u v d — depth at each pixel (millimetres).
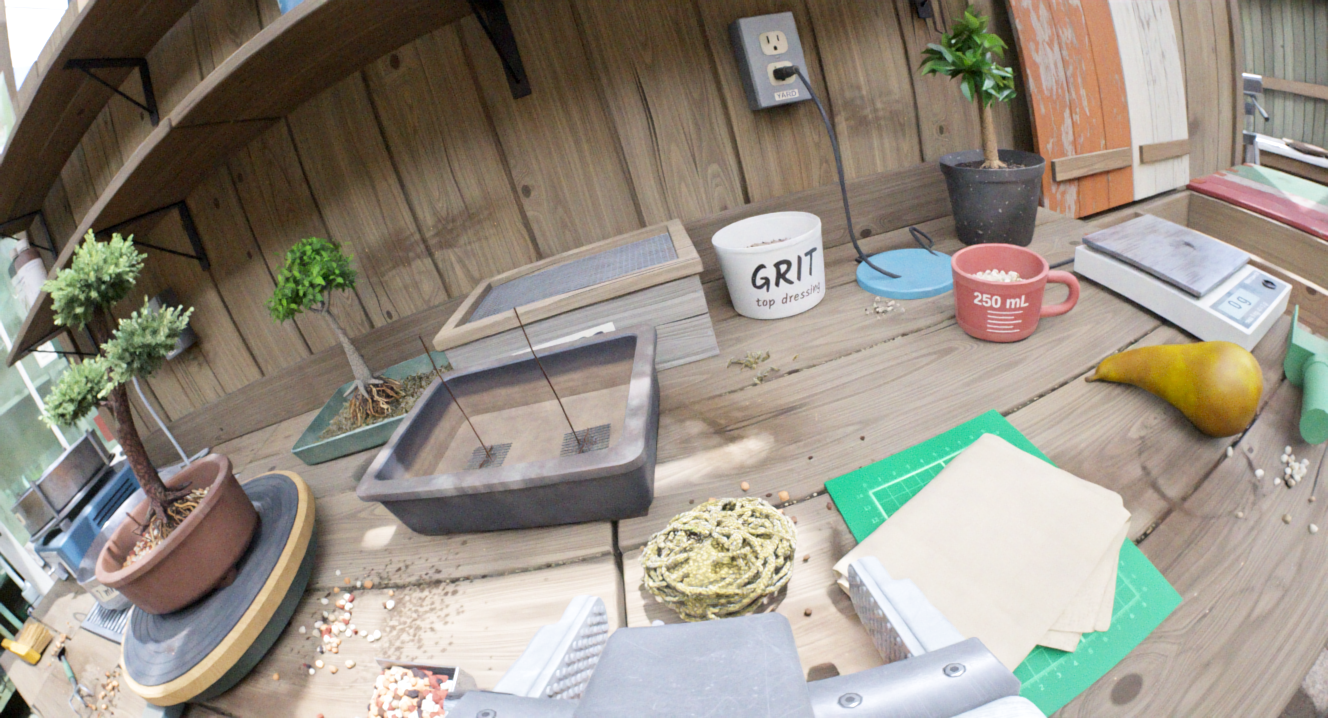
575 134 532
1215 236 508
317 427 489
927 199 570
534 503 263
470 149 519
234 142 401
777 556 207
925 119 562
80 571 213
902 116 558
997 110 557
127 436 182
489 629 221
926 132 571
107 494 352
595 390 389
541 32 468
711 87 521
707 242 567
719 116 539
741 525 209
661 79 511
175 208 443
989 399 271
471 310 460
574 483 250
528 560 265
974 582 155
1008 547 160
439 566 273
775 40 455
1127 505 157
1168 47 431
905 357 343
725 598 190
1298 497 78
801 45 504
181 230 470
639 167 558
